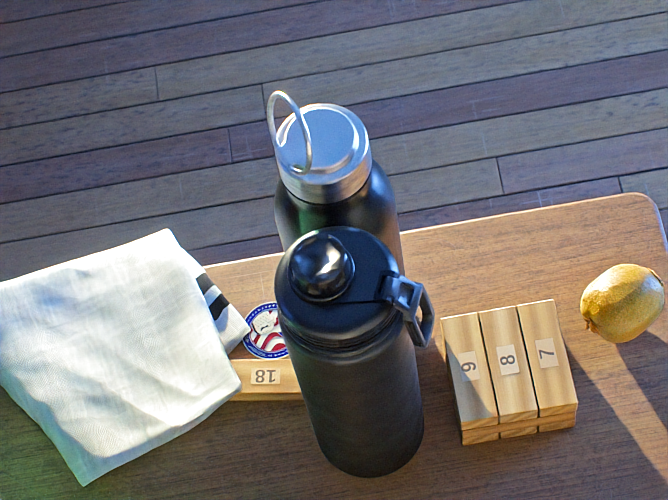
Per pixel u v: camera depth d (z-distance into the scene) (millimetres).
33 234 1992
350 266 830
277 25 2097
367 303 826
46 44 2122
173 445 1058
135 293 1101
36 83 2095
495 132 1991
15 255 1982
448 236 1107
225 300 1094
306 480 1038
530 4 2072
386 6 2093
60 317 1096
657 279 1042
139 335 1088
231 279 1109
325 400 909
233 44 2091
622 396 1042
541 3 2071
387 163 1987
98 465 1038
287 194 904
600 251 1090
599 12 2056
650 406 1037
